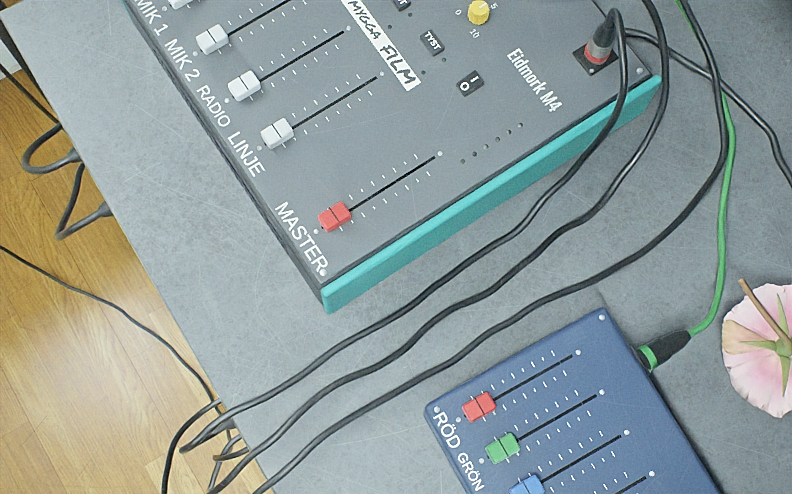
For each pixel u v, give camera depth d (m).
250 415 0.802
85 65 0.882
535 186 0.860
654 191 0.861
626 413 0.764
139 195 0.850
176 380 1.707
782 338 0.785
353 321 0.824
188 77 0.813
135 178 0.854
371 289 0.832
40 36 0.888
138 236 0.840
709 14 0.909
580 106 0.814
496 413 0.761
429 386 0.811
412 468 0.793
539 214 0.853
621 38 0.734
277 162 0.795
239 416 0.801
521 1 0.839
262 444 0.787
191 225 0.844
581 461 0.753
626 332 0.827
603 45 0.792
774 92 0.889
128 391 1.700
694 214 0.856
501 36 0.829
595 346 0.777
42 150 1.815
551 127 0.808
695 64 0.882
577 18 0.836
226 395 0.806
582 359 0.774
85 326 1.729
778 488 0.795
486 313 0.829
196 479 1.663
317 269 0.771
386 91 0.814
